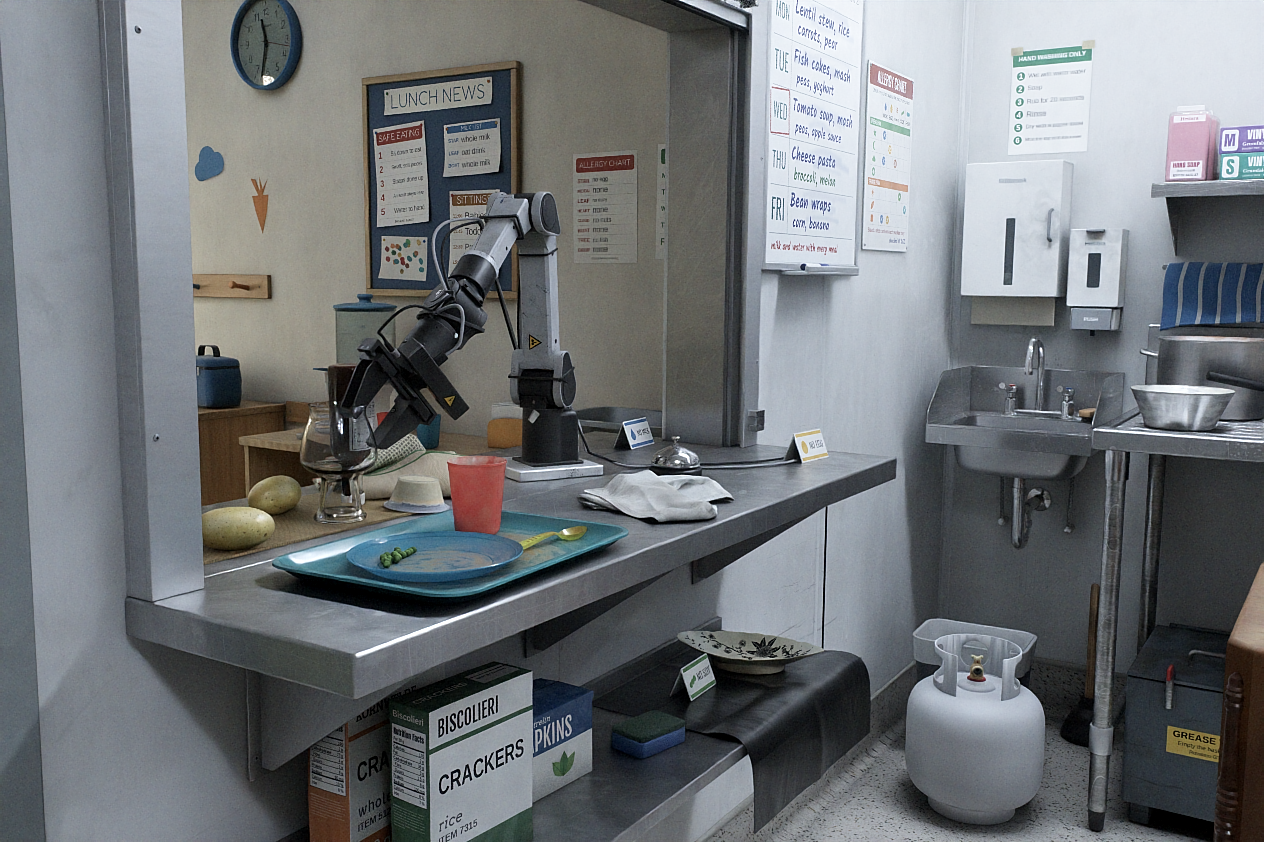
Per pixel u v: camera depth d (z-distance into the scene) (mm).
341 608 1102
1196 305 2927
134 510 1119
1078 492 3202
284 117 3751
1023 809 2704
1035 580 3289
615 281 3124
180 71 1102
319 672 992
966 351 3330
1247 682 1333
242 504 1595
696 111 2143
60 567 1082
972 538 3375
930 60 3018
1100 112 3076
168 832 1205
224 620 1062
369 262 3585
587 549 1271
